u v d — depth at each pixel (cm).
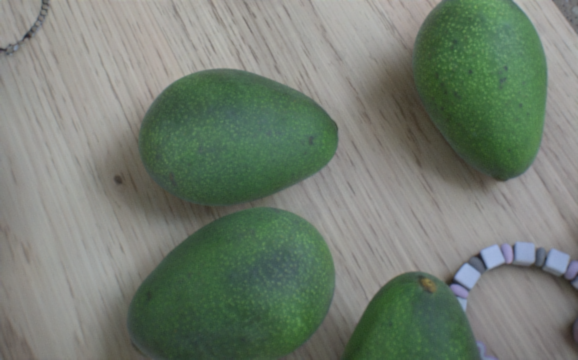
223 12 51.2
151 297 39.4
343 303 44.3
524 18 44.2
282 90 43.4
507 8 43.9
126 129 48.1
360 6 51.5
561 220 46.2
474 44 42.8
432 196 46.7
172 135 41.2
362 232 45.8
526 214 46.3
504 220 46.2
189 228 45.8
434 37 44.0
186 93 42.1
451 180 47.1
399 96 49.1
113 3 51.4
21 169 47.0
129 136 47.9
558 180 47.2
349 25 51.0
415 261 45.2
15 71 49.4
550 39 50.7
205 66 49.7
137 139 47.8
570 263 44.2
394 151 47.7
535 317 44.1
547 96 49.2
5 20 50.8
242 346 38.2
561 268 43.9
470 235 45.8
